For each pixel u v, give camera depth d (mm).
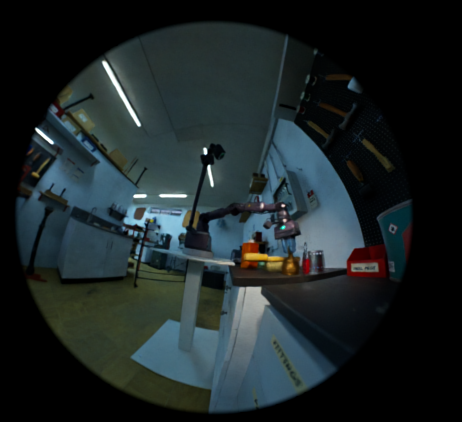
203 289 1970
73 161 567
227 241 3494
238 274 287
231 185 2663
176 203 4193
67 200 572
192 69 453
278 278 229
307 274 227
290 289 125
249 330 176
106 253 986
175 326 639
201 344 464
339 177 259
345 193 236
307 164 493
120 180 1563
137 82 466
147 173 2459
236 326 189
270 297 119
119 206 1641
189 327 466
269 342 71
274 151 1037
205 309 1123
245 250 497
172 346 384
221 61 363
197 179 2606
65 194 562
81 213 841
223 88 681
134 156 1831
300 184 606
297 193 584
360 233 161
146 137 1401
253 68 388
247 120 1068
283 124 683
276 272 327
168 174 2489
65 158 439
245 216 2772
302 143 494
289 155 713
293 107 390
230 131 1298
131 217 4452
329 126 212
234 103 861
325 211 370
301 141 499
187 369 215
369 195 117
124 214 1729
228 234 3586
